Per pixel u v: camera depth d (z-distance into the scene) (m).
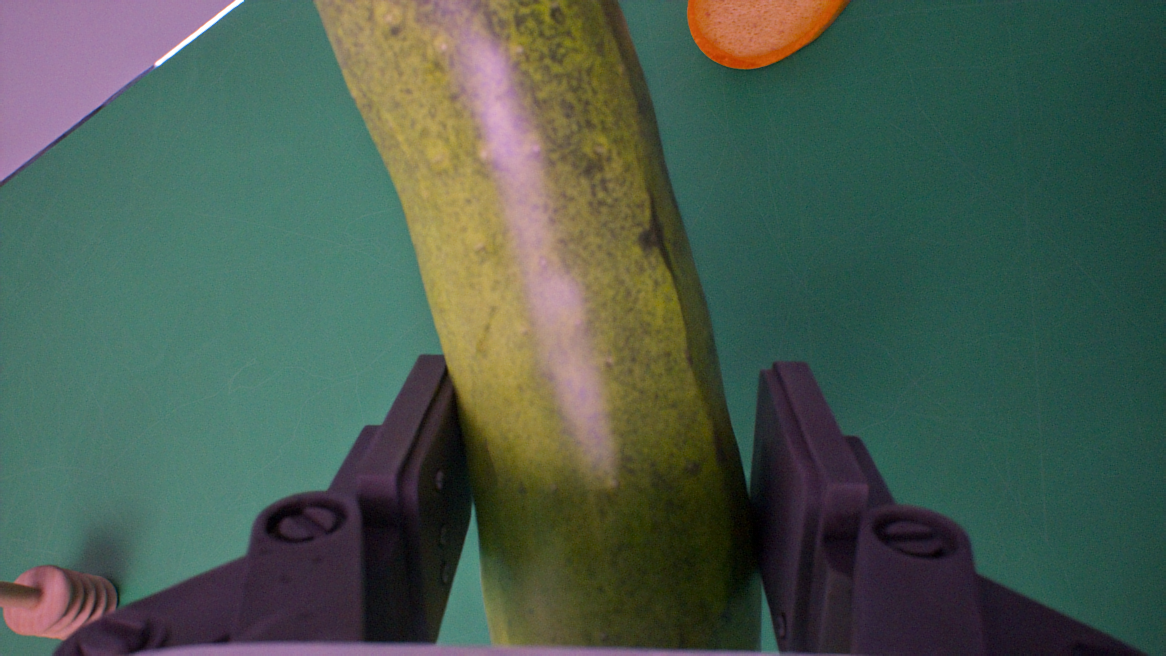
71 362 0.323
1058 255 0.294
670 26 0.354
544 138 0.109
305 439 0.299
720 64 0.343
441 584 0.124
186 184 0.351
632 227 0.117
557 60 0.108
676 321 0.121
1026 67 0.326
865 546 0.096
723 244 0.311
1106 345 0.279
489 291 0.117
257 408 0.306
